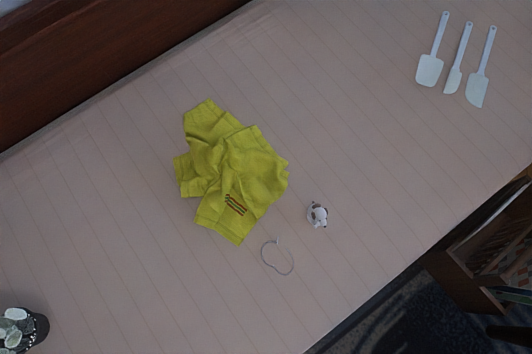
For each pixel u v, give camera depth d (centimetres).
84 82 91.8
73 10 74.5
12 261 80.2
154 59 97.4
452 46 95.3
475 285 99.5
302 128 88.8
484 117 88.7
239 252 79.9
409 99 90.7
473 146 86.3
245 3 105.8
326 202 82.9
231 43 96.7
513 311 121.4
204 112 90.4
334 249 79.5
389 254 79.0
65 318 76.3
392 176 84.5
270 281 77.8
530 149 86.2
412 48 95.4
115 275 78.9
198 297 77.1
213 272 78.7
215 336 74.6
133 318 76.0
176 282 78.2
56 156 87.7
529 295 93.4
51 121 95.3
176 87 92.9
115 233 81.7
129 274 78.9
